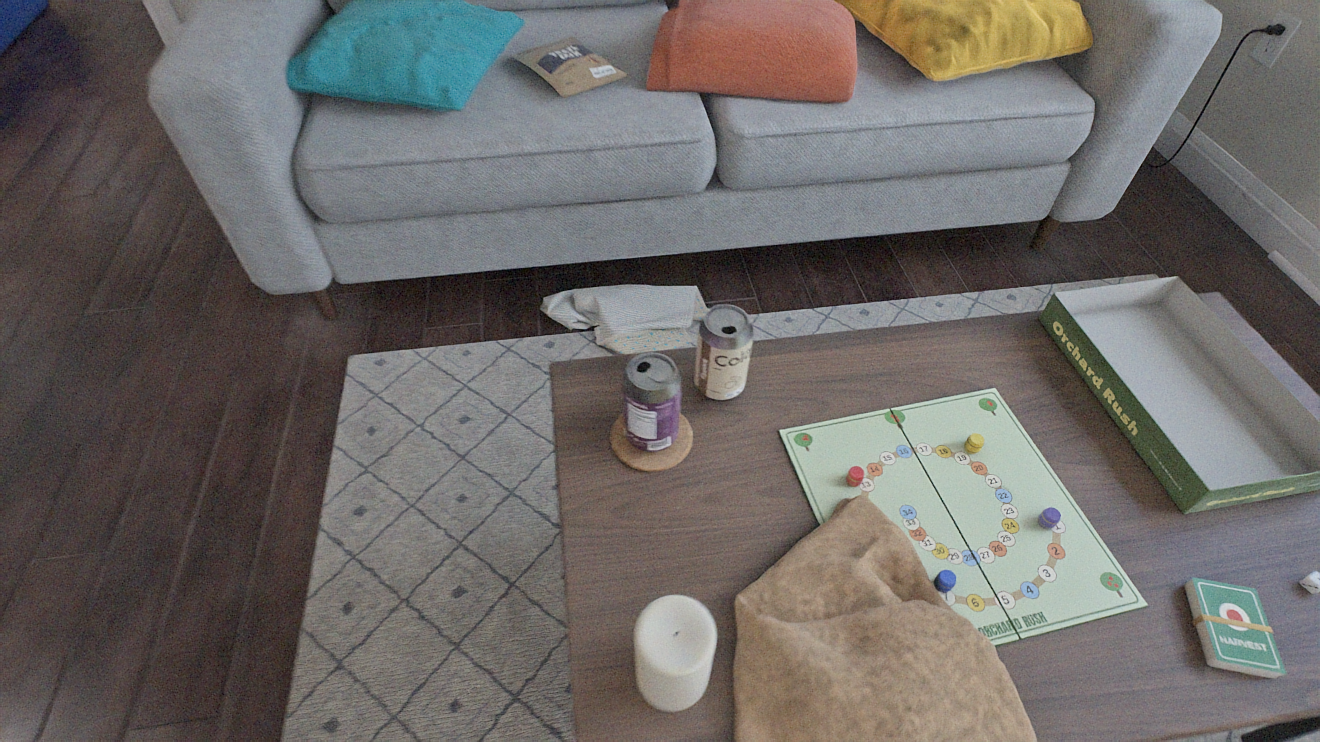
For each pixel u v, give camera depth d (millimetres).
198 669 1110
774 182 1426
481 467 1349
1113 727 667
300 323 1597
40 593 1186
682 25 1379
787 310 1640
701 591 750
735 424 891
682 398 918
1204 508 812
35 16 2569
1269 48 1740
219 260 1732
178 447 1378
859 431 882
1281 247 1756
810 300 1662
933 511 810
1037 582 756
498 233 1439
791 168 1395
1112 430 891
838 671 644
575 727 664
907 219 1576
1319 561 779
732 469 848
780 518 806
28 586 1194
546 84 1430
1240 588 740
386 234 1400
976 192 1546
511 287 1681
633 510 811
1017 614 733
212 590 1193
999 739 627
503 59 1497
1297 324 1627
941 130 1390
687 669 592
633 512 810
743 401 915
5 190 1907
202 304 1633
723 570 765
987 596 745
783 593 727
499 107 1371
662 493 826
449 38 1348
